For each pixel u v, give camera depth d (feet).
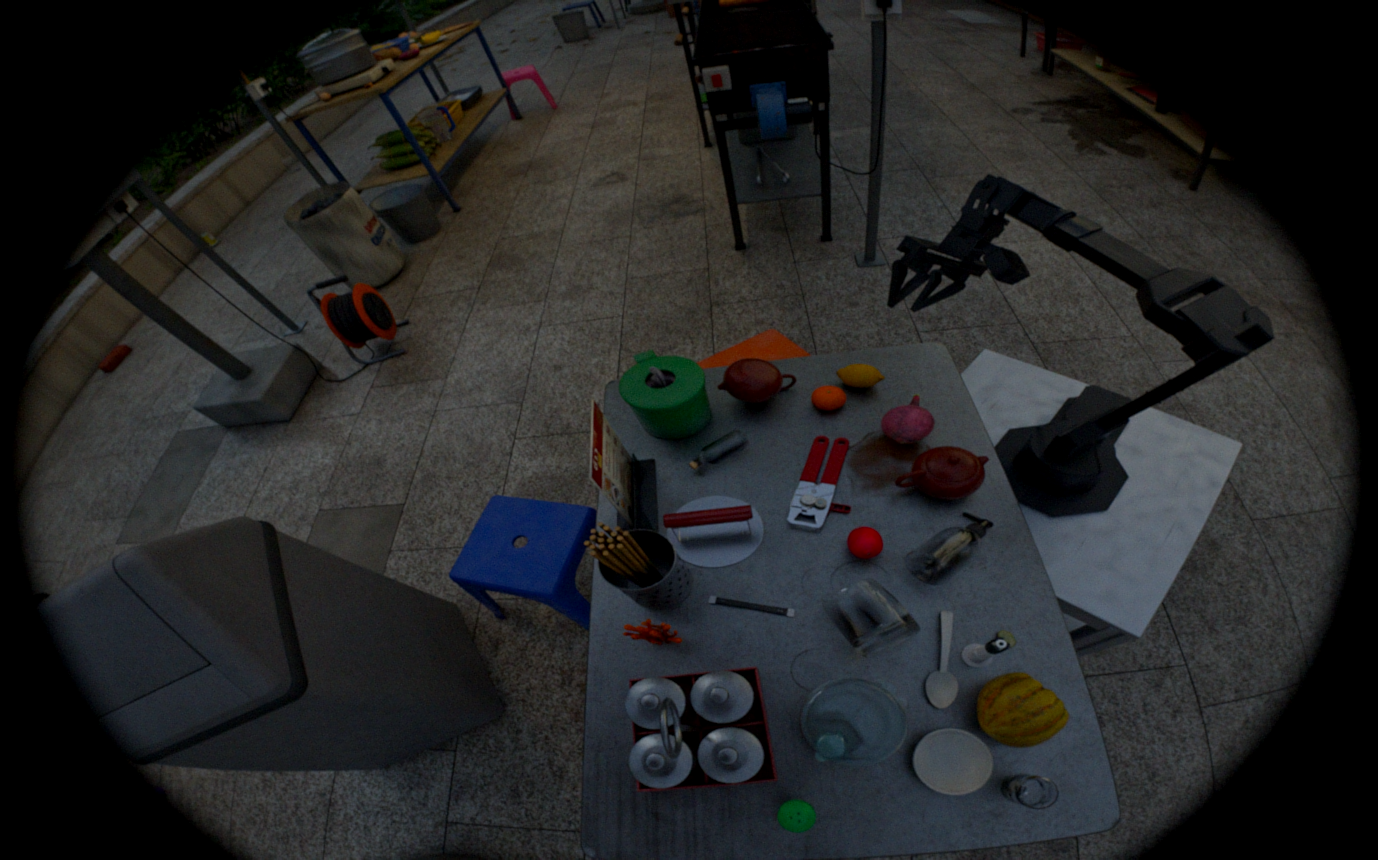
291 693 2.232
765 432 3.029
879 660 2.240
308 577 2.906
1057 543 2.686
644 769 1.896
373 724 2.956
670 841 1.960
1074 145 7.253
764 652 2.341
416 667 3.284
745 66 4.626
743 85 4.803
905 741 2.038
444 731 3.639
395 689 2.921
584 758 2.201
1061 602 2.549
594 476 2.234
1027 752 1.929
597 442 2.372
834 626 2.355
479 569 3.639
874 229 5.833
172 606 1.978
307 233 6.726
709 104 4.999
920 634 2.271
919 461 2.569
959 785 1.864
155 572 1.959
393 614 3.484
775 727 2.155
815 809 1.950
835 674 2.238
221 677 2.081
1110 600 2.472
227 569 2.351
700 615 2.485
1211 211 5.967
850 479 2.766
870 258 6.212
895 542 2.531
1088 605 2.481
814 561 2.544
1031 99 8.369
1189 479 2.739
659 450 3.081
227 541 2.474
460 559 3.705
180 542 2.177
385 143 8.375
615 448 2.654
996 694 1.868
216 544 2.387
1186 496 2.689
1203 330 1.605
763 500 2.779
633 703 2.047
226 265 6.443
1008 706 1.812
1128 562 2.558
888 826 1.869
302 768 3.091
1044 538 2.714
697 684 2.057
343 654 2.725
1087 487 2.723
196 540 2.278
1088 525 2.708
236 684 2.102
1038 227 2.017
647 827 2.003
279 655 2.292
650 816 2.027
